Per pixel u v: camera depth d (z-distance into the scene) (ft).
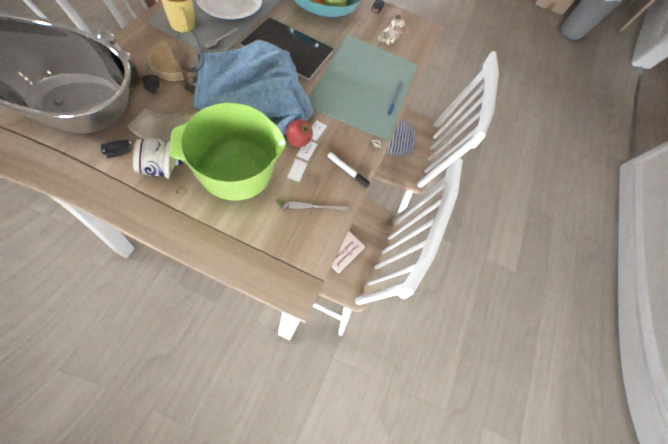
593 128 7.948
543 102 7.949
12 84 2.644
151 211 2.543
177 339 4.417
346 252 3.703
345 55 3.623
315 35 3.682
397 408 4.599
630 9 10.195
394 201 5.958
